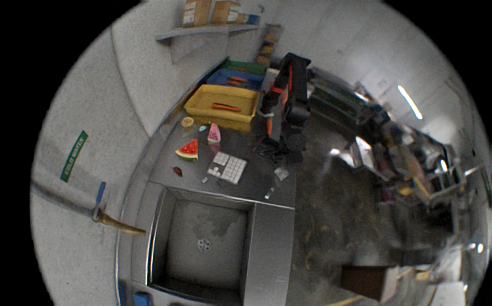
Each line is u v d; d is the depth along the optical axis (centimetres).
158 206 46.3
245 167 59.4
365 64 201.7
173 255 57.7
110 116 16.0
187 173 51.8
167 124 48.3
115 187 27.4
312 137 205.9
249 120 65.4
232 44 70.6
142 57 13.0
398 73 152.9
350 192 195.2
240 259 66.7
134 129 29.5
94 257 15.9
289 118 37.3
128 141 28.6
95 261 16.0
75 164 8.7
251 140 64.5
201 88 62.1
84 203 13.8
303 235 153.1
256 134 66.4
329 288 142.3
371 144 281.3
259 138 66.1
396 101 268.0
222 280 61.1
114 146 22.6
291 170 65.4
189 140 56.0
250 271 48.0
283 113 36.2
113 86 10.8
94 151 14.7
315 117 229.8
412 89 166.7
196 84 57.0
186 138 55.8
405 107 263.4
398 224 228.9
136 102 24.1
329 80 205.4
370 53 150.4
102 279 16.9
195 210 67.4
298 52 245.6
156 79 26.9
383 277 86.4
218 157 56.2
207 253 63.2
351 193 195.4
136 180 37.4
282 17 123.9
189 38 19.0
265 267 49.9
